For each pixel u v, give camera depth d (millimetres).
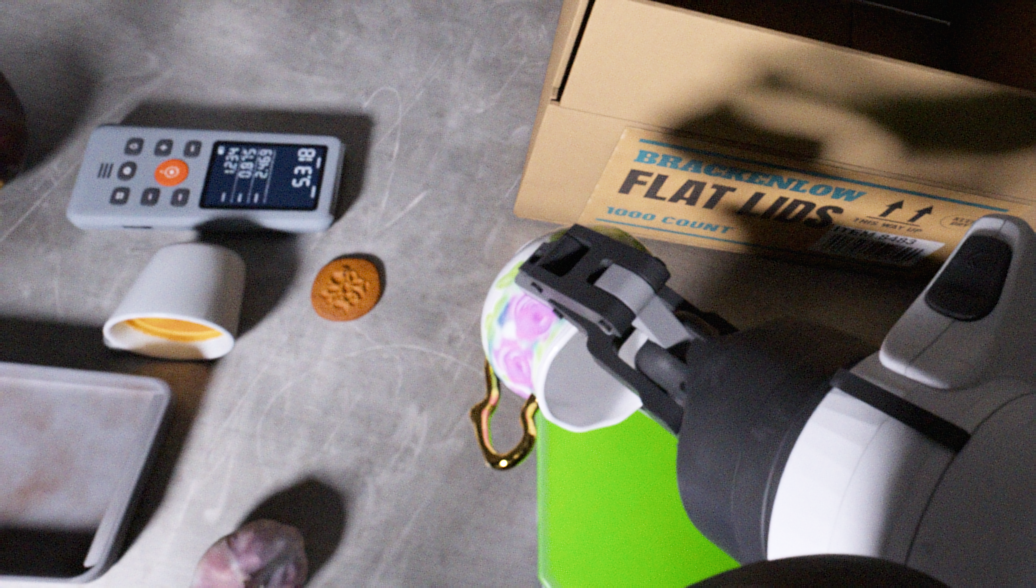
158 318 551
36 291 554
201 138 605
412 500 574
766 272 731
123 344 544
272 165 613
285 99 660
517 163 699
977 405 243
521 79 733
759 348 297
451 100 704
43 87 607
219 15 671
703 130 541
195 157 599
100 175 576
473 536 576
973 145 545
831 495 238
